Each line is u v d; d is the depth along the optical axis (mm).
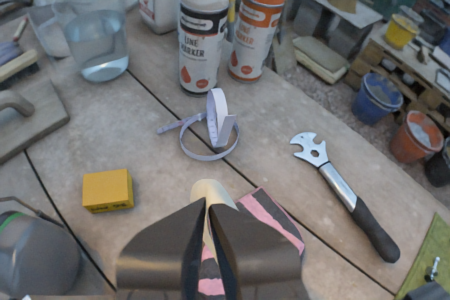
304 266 294
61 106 309
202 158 340
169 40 481
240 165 357
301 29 2106
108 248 243
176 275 59
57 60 376
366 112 1586
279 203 339
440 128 1699
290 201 344
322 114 463
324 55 1847
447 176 1384
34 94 305
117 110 353
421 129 1540
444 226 379
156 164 323
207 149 358
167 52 457
